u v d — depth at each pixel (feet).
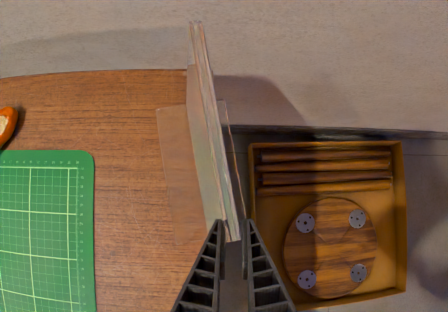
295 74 2.089
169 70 1.381
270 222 3.538
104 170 1.311
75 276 1.239
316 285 3.402
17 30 1.384
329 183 3.564
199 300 0.448
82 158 1.303
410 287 3.550
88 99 1.343
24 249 1.236
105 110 1.342
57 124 1.321
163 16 1.427
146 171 1.321
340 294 3.404
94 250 1.267
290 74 2.091
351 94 2.421
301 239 3.456
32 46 1.577
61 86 1.343
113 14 1.380
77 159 1.301
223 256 0.511
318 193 3.562
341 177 3.559
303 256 3.434
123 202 1.300
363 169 3.624
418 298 3.537
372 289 3.508
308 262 3.429
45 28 1.420
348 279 3.430
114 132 1.333
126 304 1.247
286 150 3.566
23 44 1.537
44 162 1.290
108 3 1.291
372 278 3.525
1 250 1.225
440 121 3.045
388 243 3.589
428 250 3.623
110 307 1.241
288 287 3.459
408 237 3.627
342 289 3.412
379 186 3.559
